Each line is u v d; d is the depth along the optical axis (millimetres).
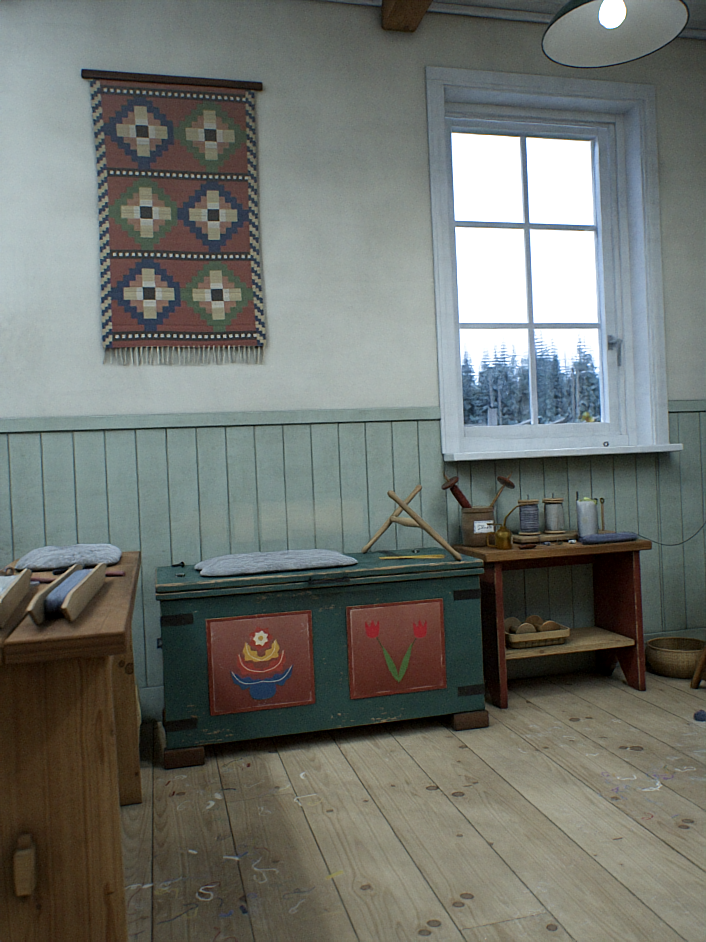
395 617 2283
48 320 2466
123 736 1908
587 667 2905
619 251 3078
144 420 2527
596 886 1467
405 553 2571
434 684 2311
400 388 2744
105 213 2498
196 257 2569
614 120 3062
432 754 2154
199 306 2571
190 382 2571
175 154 2553
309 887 1506
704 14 2920
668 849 1591
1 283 2434
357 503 2705
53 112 2472
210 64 2589
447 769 2046
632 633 2657
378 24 2729
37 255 2459
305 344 2663
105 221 2498
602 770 1997
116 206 2507
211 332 2579
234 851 1660
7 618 1132
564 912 1389
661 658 2769
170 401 2555
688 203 3025
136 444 2531
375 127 2725
